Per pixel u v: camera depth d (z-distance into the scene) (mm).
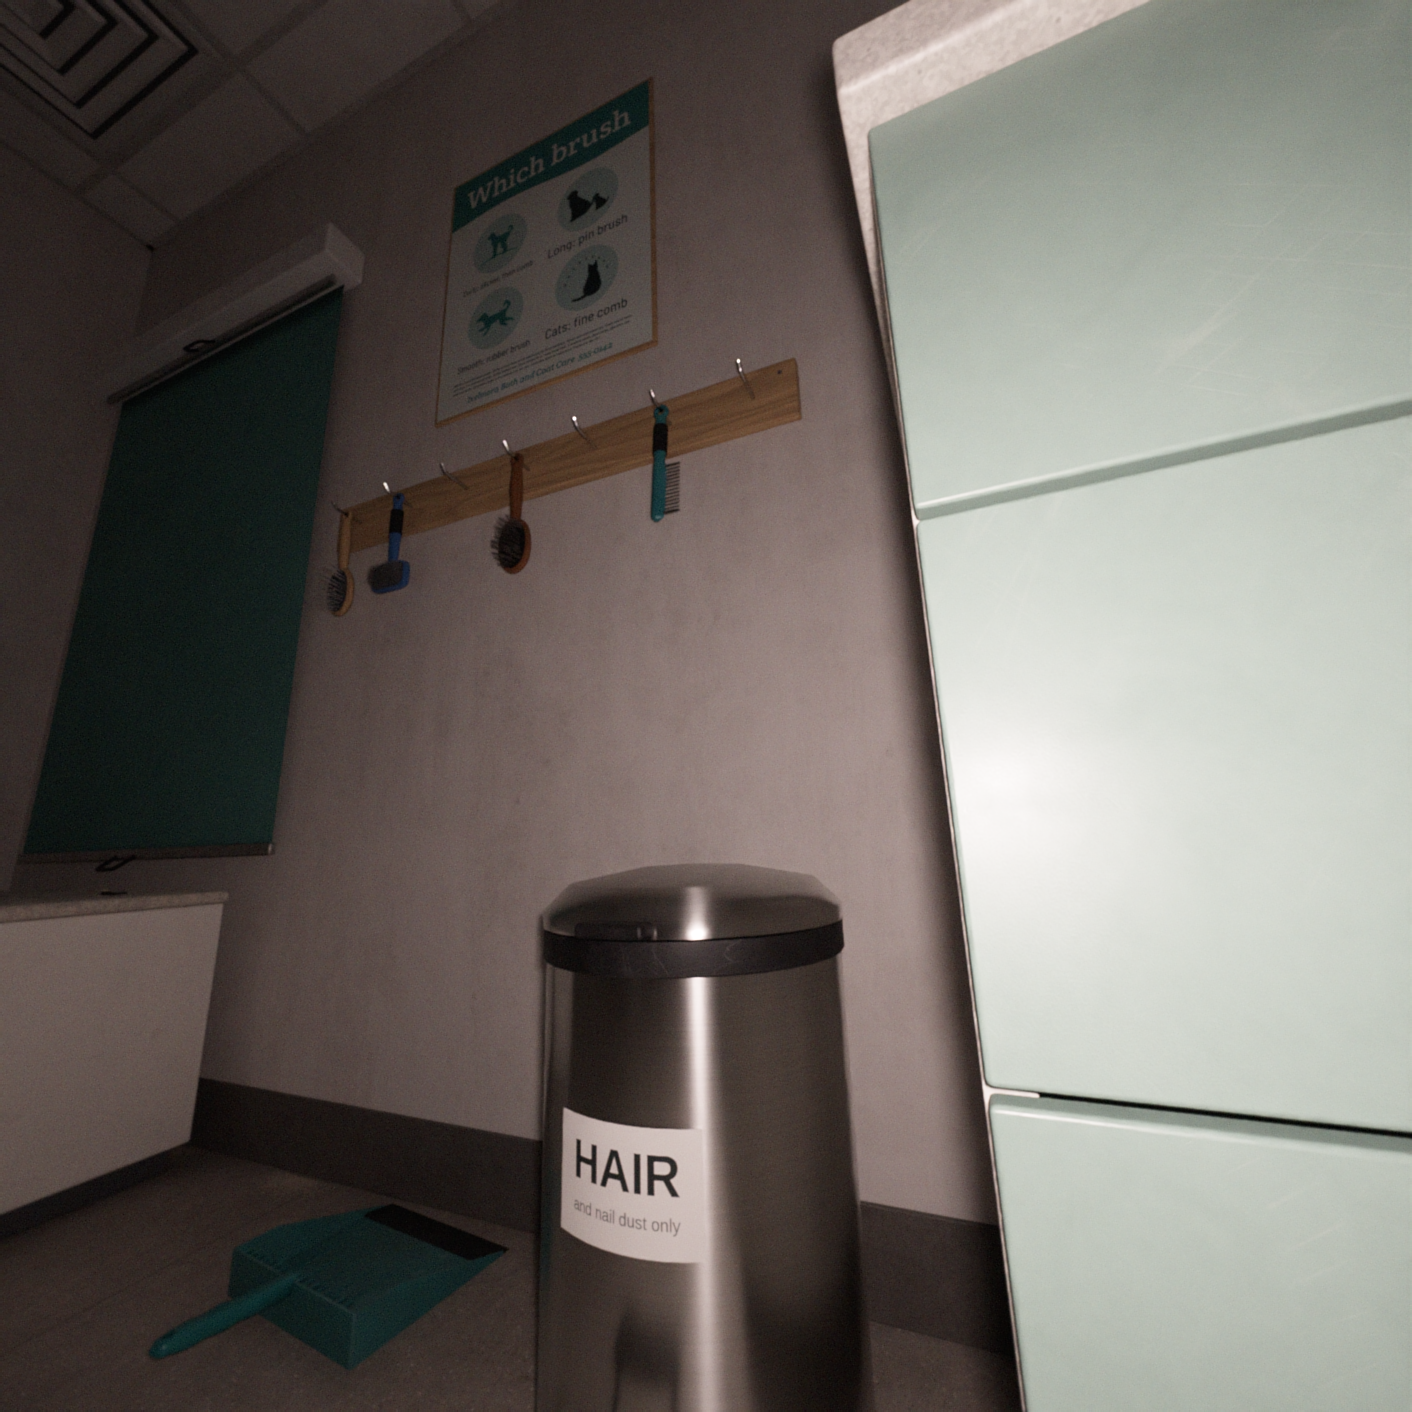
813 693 844
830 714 828
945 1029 701
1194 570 217
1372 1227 169
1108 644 223
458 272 1347
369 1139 976
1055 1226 196
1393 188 217
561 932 518
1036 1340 192
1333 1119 177
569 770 976
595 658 1001
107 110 1666
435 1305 711
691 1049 454
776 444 948
